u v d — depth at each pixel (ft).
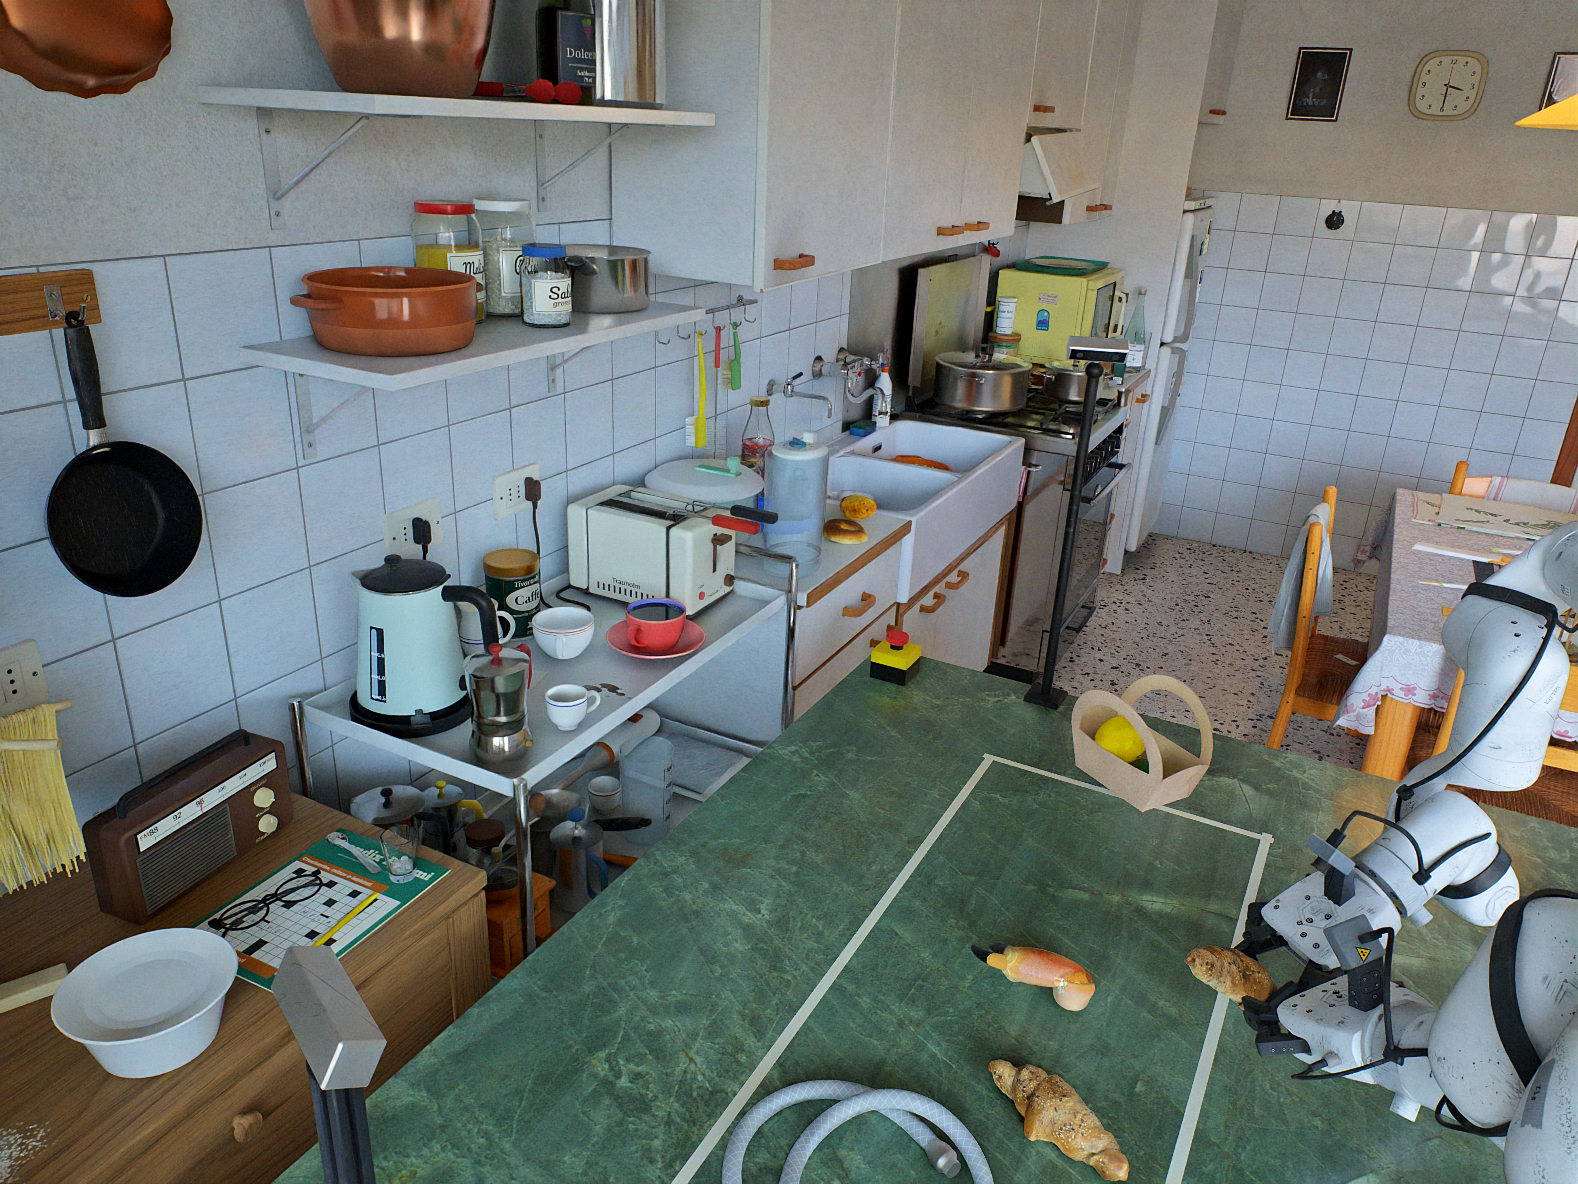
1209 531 16.829
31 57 3.804
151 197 4.372
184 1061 3.629
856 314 10.399
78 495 4.263
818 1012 4.091
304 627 5.468
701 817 5.189
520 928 5.495
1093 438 11.256
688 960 4.309
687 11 6.237
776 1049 3.917
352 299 4.612
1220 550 16.632
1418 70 13.797
